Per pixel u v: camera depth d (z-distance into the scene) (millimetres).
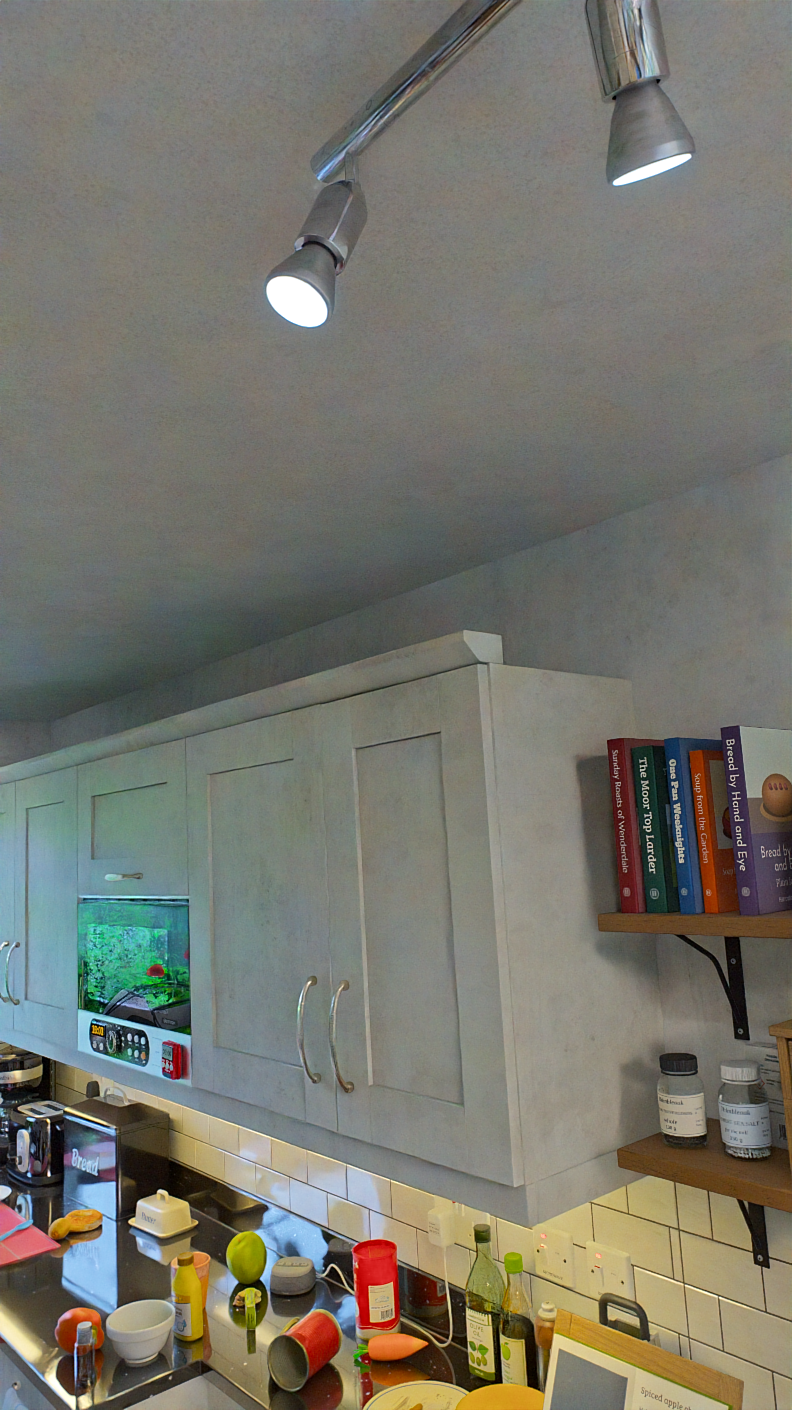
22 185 779
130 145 742
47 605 2035
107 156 752
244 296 950
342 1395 1666
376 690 1564
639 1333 1469
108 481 1392
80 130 724
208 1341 1877
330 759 1649
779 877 1266
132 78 678
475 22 580
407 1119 1445
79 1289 2138
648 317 1029
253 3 624
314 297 634
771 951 1401
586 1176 1365
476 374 1133
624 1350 1351
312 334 1026
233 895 1882
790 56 690
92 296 936
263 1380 1727
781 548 1426
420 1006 1449
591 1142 1383
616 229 876
